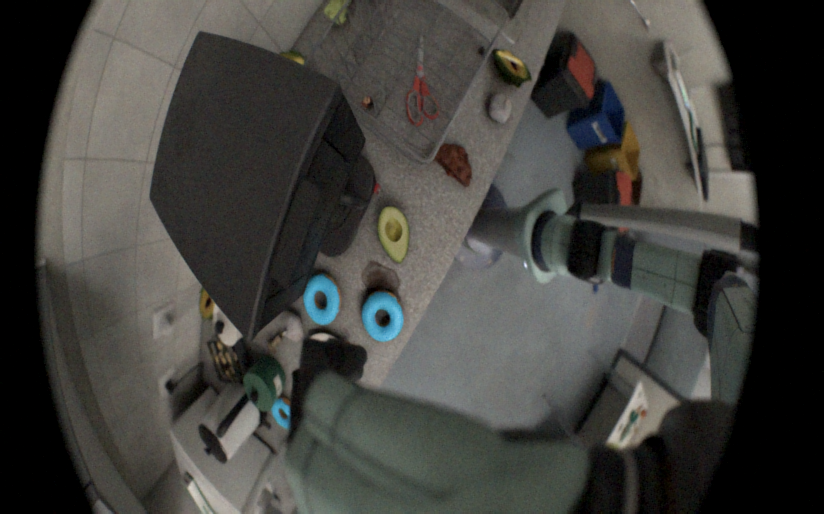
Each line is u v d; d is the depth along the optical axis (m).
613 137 0.831
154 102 0.146
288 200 0.138
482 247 1.238
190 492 0.276
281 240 0.146
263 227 0.140
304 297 0.462
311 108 0.129
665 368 1.039
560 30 0.841
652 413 0.692
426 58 0.420
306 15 0.386
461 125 0.439
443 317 1.443
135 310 0.213
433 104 0.414
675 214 0.165
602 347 1.466
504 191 1.328
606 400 1.363
